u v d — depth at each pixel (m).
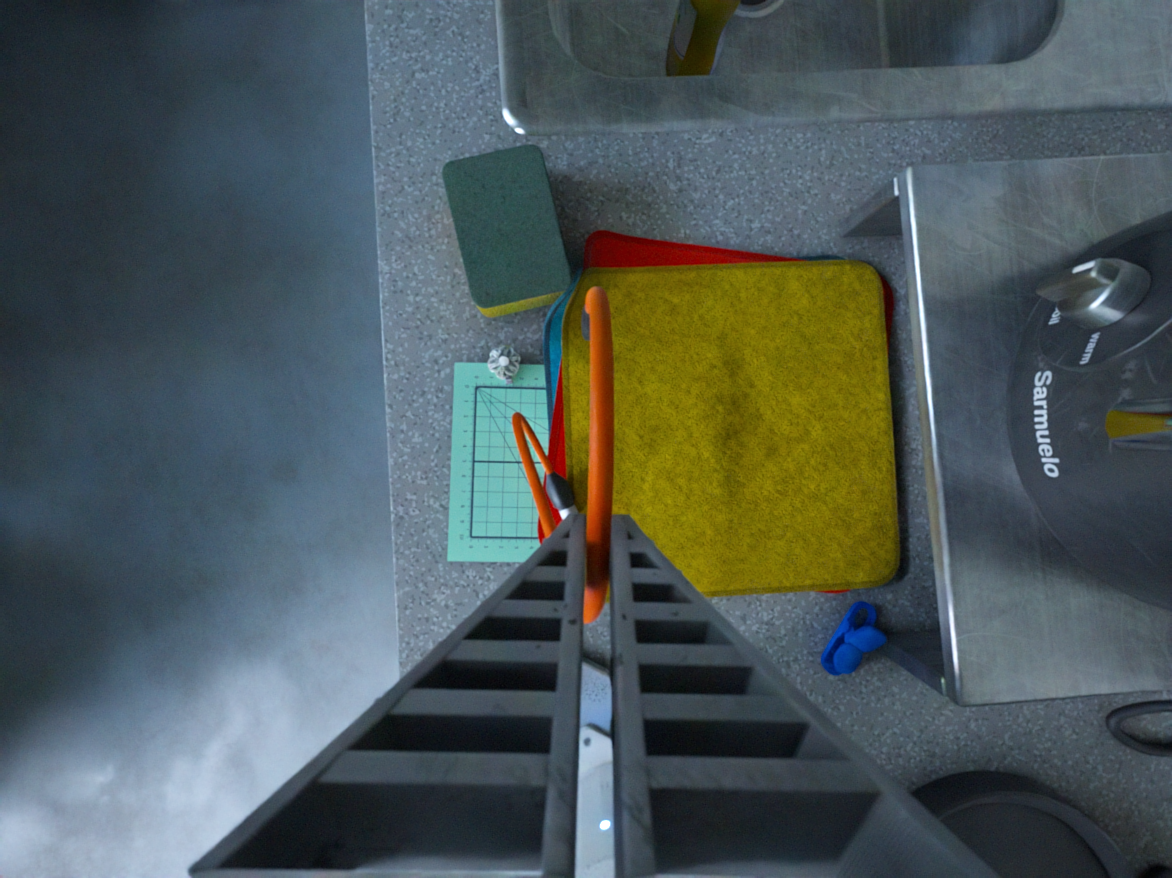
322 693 1.198
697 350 0.342
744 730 0.069
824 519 0.342
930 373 0.279
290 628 1.201
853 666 0.329
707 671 0.076
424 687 0.073
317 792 0.060
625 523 0.106
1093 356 0.226
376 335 1.241
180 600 1.193
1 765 1.161
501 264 0.313
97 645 1.181
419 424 0.338
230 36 1.259
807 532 0.341
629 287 0.343
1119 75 0.369
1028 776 0.345
